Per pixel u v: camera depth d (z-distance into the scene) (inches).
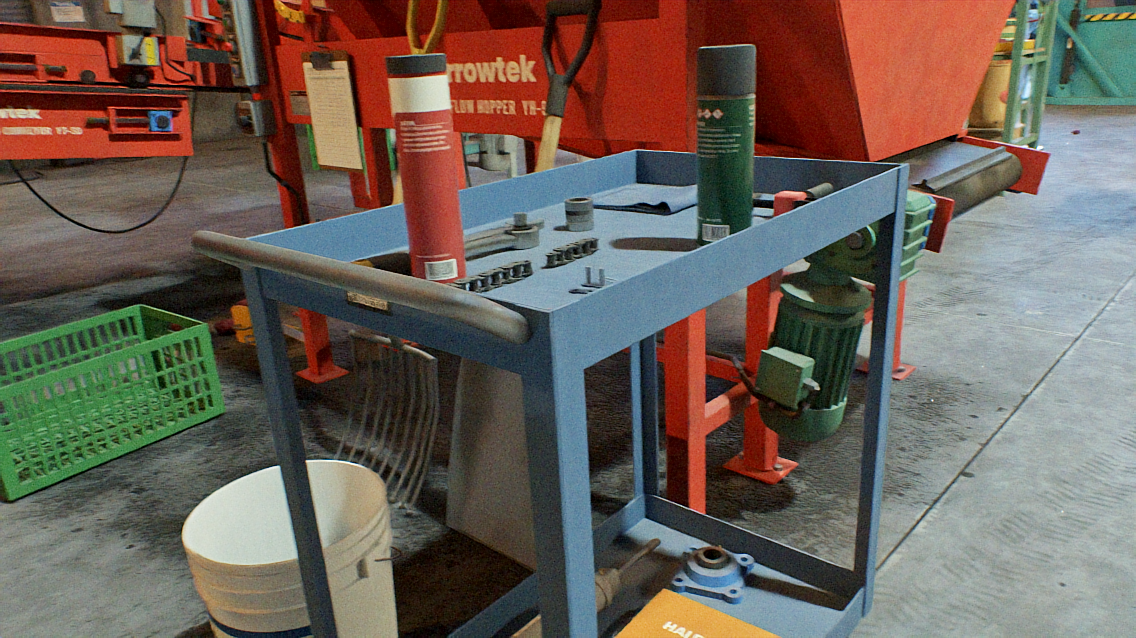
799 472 78.36
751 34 62.53
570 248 36.31
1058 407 88.16
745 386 73.27
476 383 70.00
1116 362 98.42
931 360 102.08
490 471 70.42
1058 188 195.48
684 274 28.48
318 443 89.78
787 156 70.29
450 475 71.52
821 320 63.07
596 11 60.35
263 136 96.40
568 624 26.81
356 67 83.23
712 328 117.33
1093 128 288.18
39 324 137.14
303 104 92.11
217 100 416.67
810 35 58.88
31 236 209.36
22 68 119.25
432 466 83.46
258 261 28.06
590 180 51.37
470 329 25.94
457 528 72.31
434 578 65.93
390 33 97.98
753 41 63.10
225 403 101.56
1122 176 204.81
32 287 160.56
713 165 35.53
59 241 201.40
